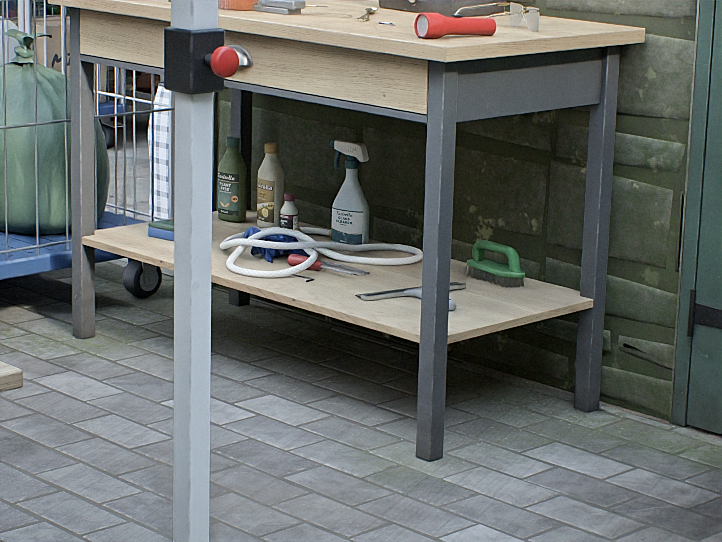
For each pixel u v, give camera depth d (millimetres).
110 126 6918
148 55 4127
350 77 3682
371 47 3580
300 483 3550
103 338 4485
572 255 4099
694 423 3916
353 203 4339
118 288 4965
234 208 4597
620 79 3928
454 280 4090
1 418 3880
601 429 3911
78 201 4397
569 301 3937
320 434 3836
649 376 3995
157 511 3385
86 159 4378
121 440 3764
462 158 4285
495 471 3647
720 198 3787
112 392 4072
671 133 3861
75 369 4235
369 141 4494
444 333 3641
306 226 4589
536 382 4227
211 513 3382
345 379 4212
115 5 4130
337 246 4261
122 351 4382
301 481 3561
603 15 3943
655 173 3906
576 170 4048
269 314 4747
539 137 4107
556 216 4104
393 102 3607
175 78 1585
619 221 3984
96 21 4244
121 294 4901
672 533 3351
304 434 3828
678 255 3888
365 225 4351
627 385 4035
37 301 4808
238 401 4039
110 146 6977
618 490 3558
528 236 4182
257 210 4563
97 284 5000
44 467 3597
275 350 4432
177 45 1576
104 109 6896
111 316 4690
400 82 3586
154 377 4194
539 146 4114
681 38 3809
